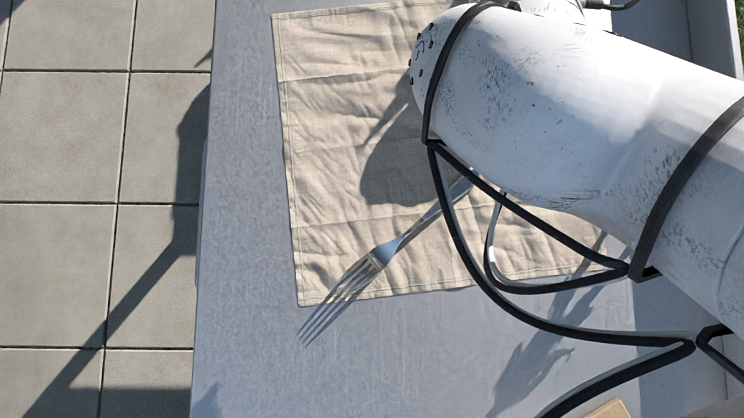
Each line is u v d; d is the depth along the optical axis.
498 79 0.206
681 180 0.160
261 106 0.555
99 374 1.365
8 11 1.536
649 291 0.528
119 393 1.357
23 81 1.499
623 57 0.189
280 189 0.540
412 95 0.559
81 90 1.497
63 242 1.422
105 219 1.434
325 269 0.526
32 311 1.389
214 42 0.567
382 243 0.531
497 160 0.211
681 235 0.165
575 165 0.191
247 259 0.527
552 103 0.186
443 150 0.262
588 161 0.190
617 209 0.197
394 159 0.546
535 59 0.196
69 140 1.472
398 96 0.558
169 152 1.470
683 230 0.164
